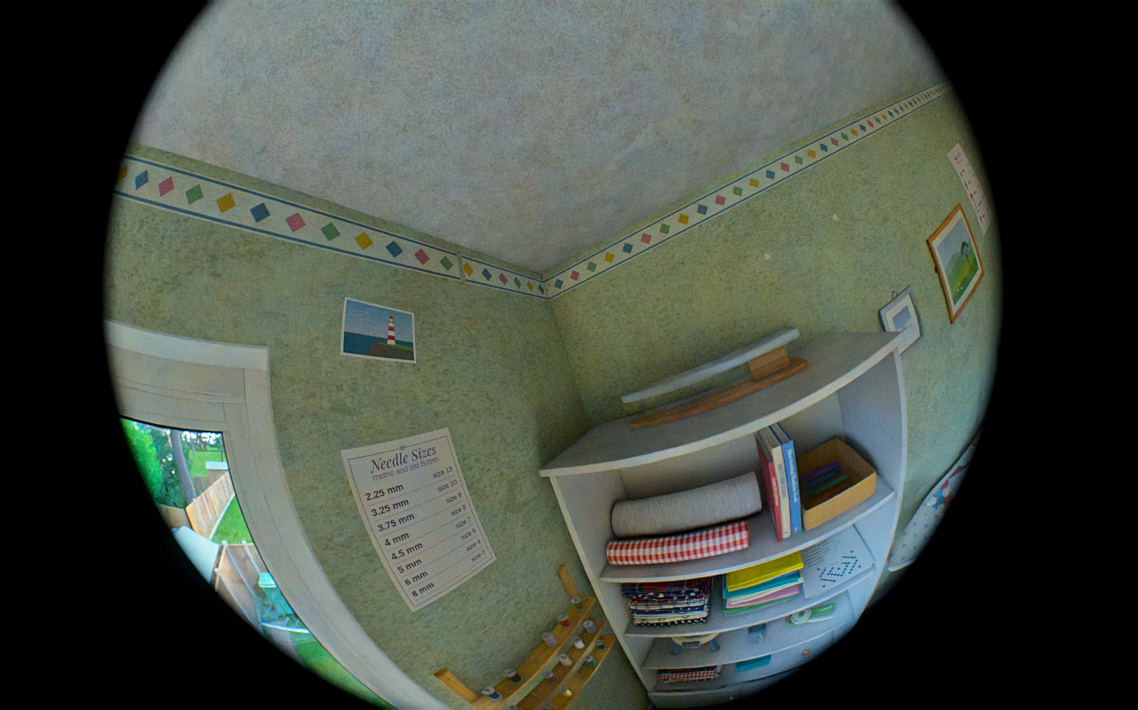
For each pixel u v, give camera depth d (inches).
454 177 18.96
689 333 29.64
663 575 13.54
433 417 16.60
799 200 23.37
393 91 10.69
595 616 14.47
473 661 4.84
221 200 7.00
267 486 7.05
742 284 26.94
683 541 15.39
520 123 16.27
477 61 11.01
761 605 7.25
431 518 11.93
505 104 14.45
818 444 17.23
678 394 29.07
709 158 25.07
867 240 17.37
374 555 7.63
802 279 22.77
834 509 8.12
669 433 18.61
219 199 6.85
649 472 27.71
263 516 5.55
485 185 21.00
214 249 6.54
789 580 7.26
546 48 11.33
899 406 6.37
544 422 26.69
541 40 10.75
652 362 31.47
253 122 6.57
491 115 14.93
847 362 10.76
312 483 7.61
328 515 7.22
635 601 14.38
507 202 24.00
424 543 10.39
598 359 35.28
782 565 9.10
